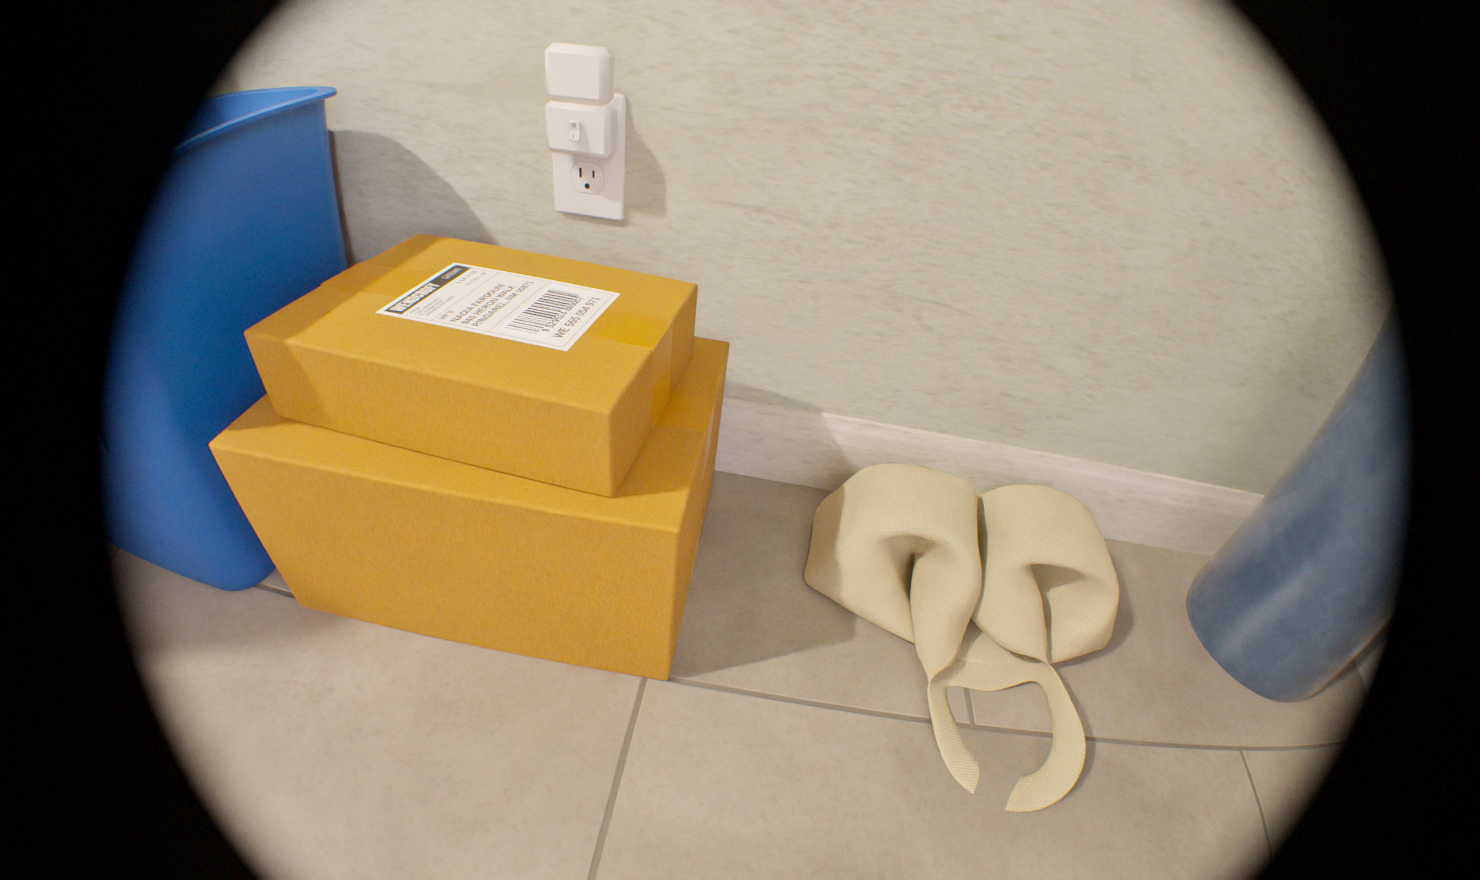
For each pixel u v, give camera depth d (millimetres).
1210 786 472
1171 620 631
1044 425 649
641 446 430
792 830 418
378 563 431
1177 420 623
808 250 554
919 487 568
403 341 369
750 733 474
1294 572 501
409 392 359
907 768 467
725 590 585
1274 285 512
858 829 424
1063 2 399
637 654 474
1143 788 469
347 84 486
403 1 439
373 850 357
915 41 433
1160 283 530
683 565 453
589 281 475
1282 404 592
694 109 485
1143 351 577
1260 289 517
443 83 484
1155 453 655
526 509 374
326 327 370
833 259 557
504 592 437
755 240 553
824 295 581
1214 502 678
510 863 370
